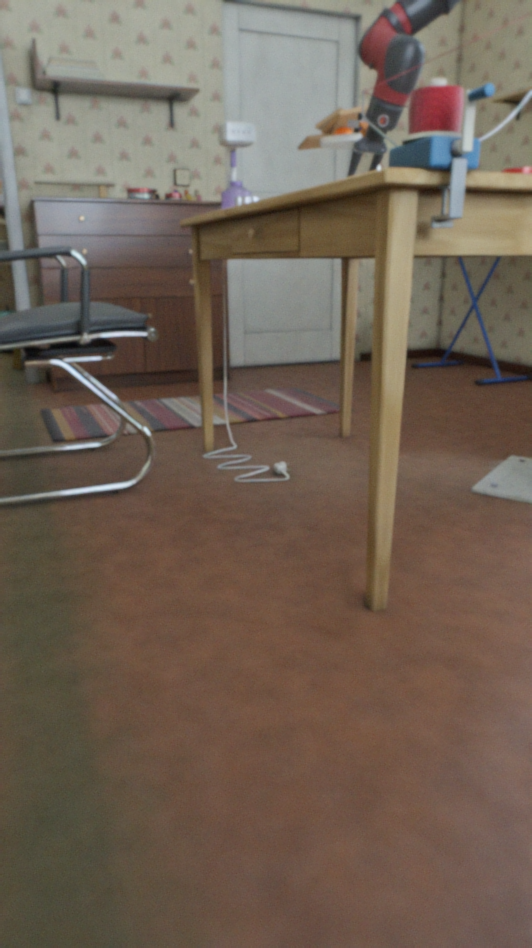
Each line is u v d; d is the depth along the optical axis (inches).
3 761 34.74
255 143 149.41
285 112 149.82
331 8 144.14
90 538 62.77
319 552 59.38
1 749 35.60
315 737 36.31
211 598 51.41
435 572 55.41
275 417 109.97
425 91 38.45
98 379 136.73
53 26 126.72
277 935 25.66
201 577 54.84
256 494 74.30
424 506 70.29
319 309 166.87
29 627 47.51
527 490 73.42
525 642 45.18
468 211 42.71
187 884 27.79
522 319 148.46
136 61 133.52
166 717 38.00
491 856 28.99
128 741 36.12
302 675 41.76
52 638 46.09
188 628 47.22
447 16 153.97
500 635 46.04
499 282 154.02
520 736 36.27
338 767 34.15
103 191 133.70
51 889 27.62
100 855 29.18
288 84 148.28
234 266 155.36
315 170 156.18
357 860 28.84
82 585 53.64
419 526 65.02
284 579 54.39
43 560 58.20
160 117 138.12
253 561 57.70
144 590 52.74
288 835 30.13
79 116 132.69
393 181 38.39
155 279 132.98
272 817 31.11
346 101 153.63
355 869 28.42
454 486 76.44
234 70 142.92
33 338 67.95
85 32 128.89
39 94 129.12
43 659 43.65
